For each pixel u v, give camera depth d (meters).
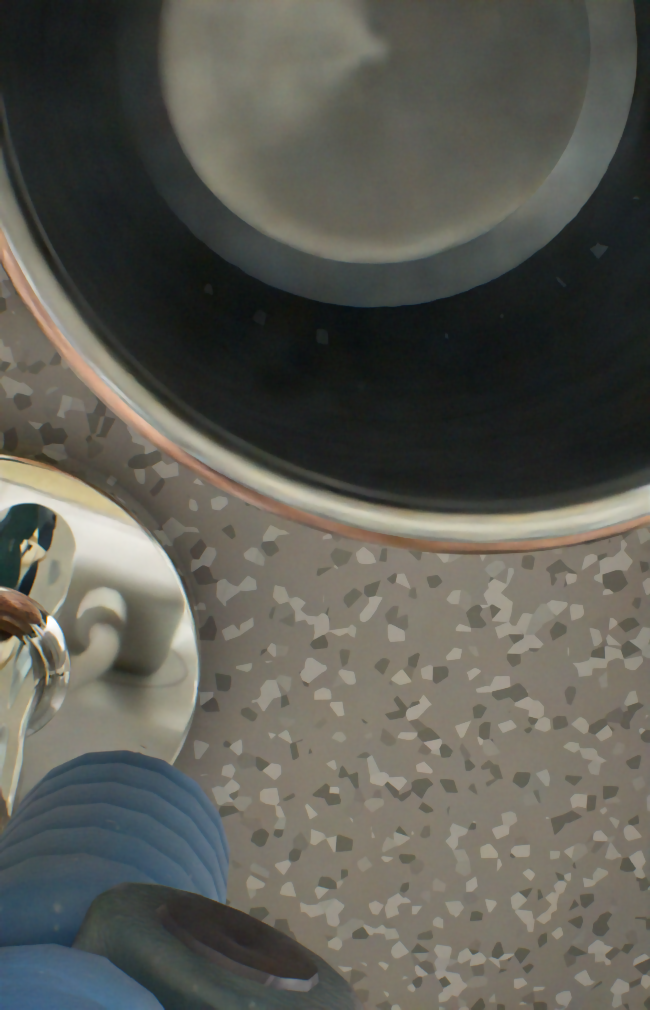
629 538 0.250
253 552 0.241
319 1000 0.084
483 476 0.178
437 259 0.229
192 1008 0.079
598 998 0.269
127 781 0.113
